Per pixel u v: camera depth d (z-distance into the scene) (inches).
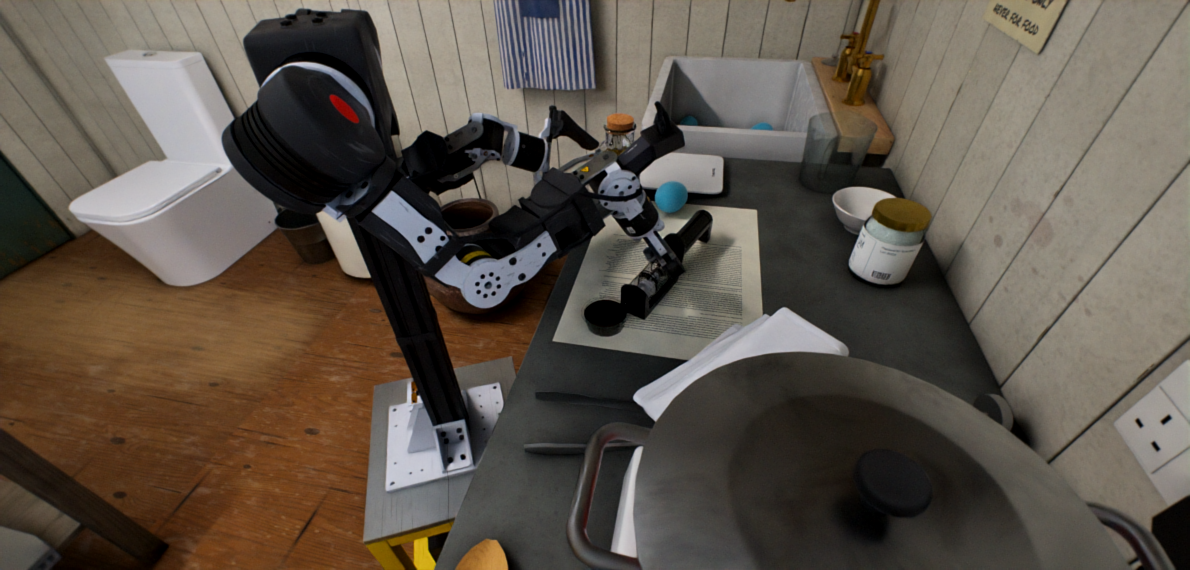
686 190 37.31
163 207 76.49
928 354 26.67
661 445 11.20
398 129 25.94
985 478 9.94
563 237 24.74
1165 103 17.99
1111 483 18.22
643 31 64.66
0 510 47.22
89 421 65.13
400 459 38.37
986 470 10.08
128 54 79.28
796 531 9.20
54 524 46.03
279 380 69.49
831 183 40.89
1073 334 20.83
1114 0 20.91
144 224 74.94
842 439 10.60
